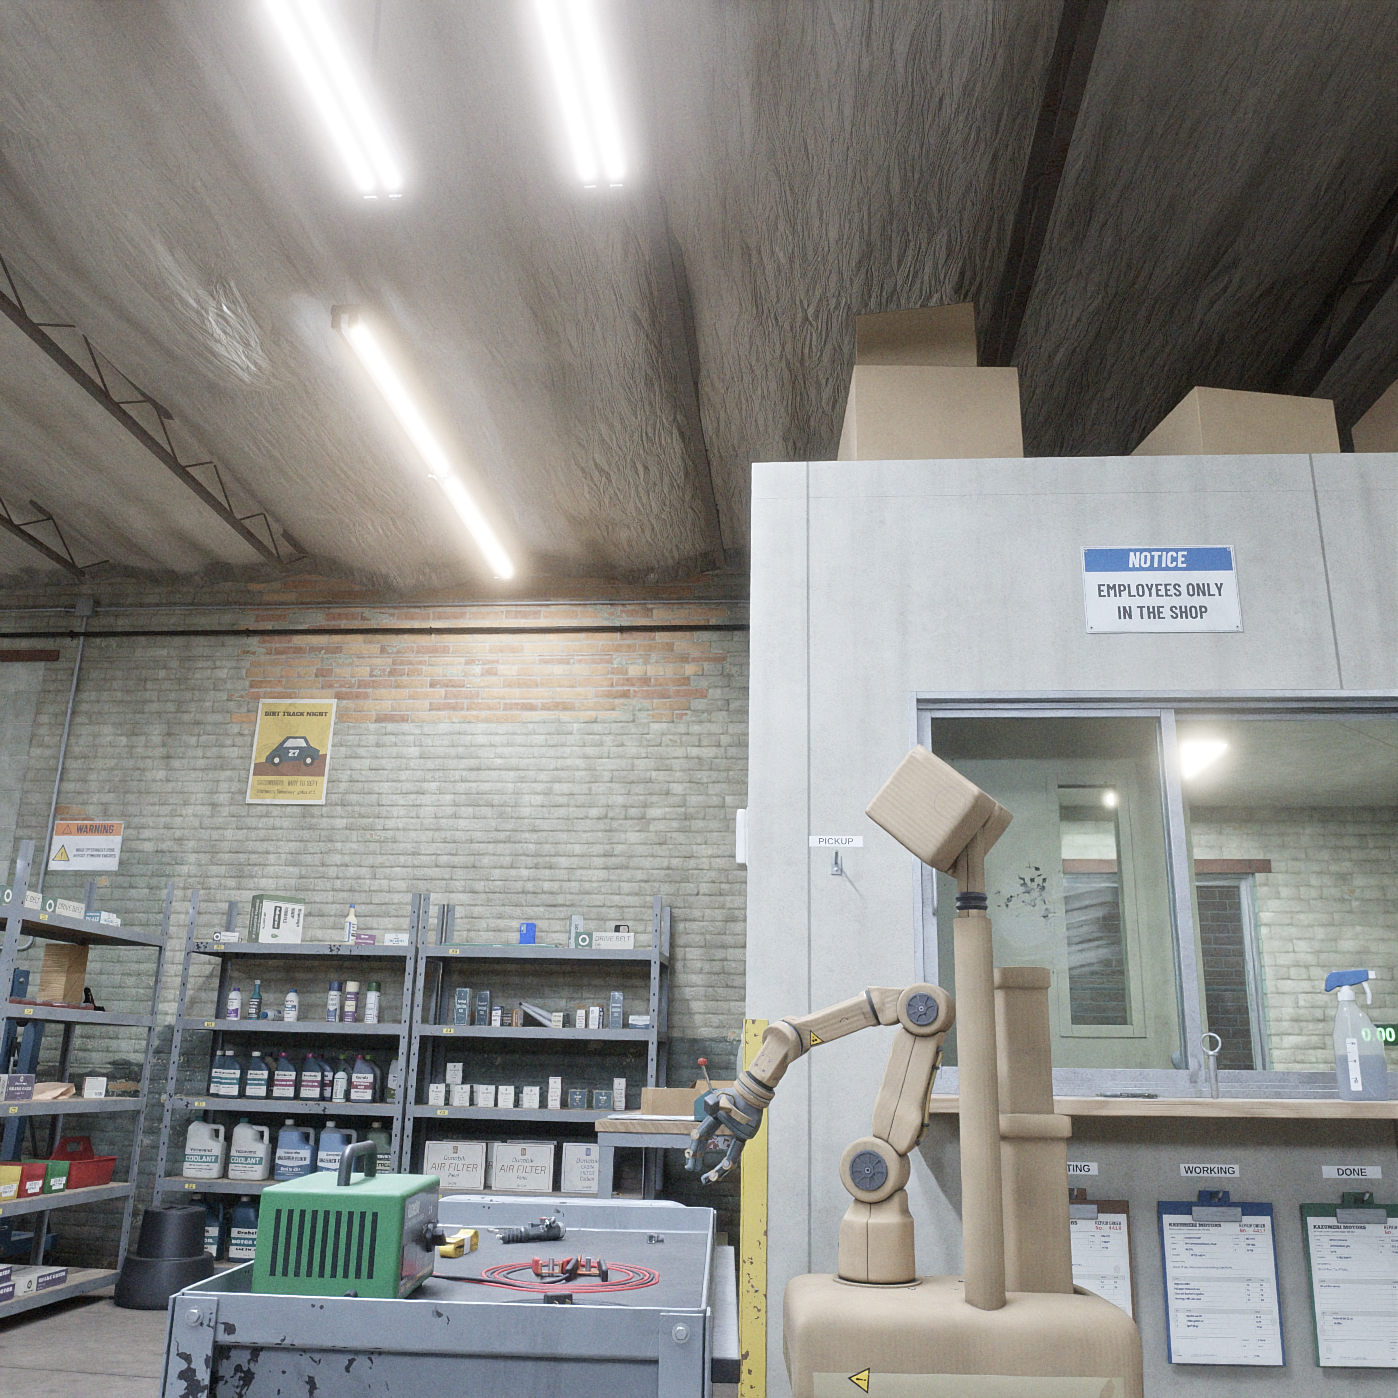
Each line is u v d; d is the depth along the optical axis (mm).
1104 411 5354
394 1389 1146
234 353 4592
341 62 2574
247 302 4358
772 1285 2543
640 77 3585
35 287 4634
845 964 2717
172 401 5337
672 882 6547
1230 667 2834
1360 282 4296
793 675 2918
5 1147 5891
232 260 4143
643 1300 1373
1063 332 4782
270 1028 6043
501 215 4103
